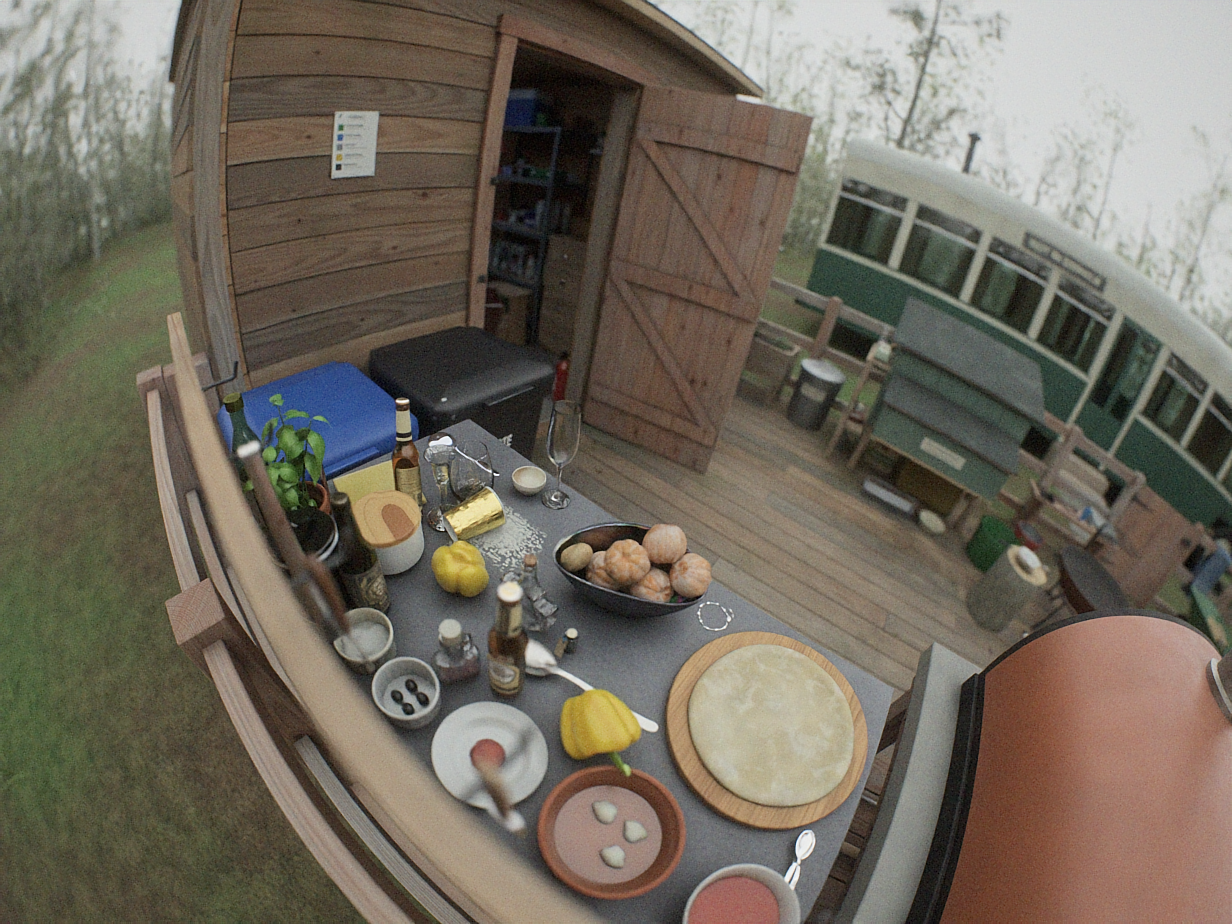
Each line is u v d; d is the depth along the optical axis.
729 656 0.635
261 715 0.397
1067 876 0.172
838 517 2.530
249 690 0.421
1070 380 3.602
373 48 0.867
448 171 1.344
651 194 2.025
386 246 1.316
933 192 3.916
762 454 2.964
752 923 0.301
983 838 0.332
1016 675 0.529
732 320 2.150
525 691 0.564
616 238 2.216
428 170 1.282
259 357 1.115
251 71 0.640
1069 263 3.156
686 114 1.754
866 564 2.219
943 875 0.339
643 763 0.504
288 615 0.172
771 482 2.709
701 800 0.463
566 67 1.533
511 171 3.257
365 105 0.970
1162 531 1.872
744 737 0.531
